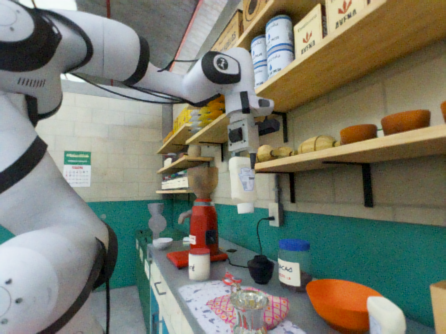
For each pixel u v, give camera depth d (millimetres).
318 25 689
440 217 578
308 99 947
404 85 654
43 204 328
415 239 626
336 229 851
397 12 486
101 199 2933
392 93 683
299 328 595
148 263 1809
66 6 2831
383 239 701
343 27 543
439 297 446
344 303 668
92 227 358
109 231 403
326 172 895
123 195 3045
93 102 2986
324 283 702
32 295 218
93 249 317
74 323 274
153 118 3294
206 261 941
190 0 2358
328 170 887
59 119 2813
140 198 3131
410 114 457
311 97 927
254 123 574
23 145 311
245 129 575
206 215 1164
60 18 381
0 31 282
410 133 416
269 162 801
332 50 615
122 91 3147
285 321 628
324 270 898
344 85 828
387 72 696
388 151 513
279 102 973
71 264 259
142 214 3125
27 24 301
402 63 660
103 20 416
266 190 1253
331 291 693
